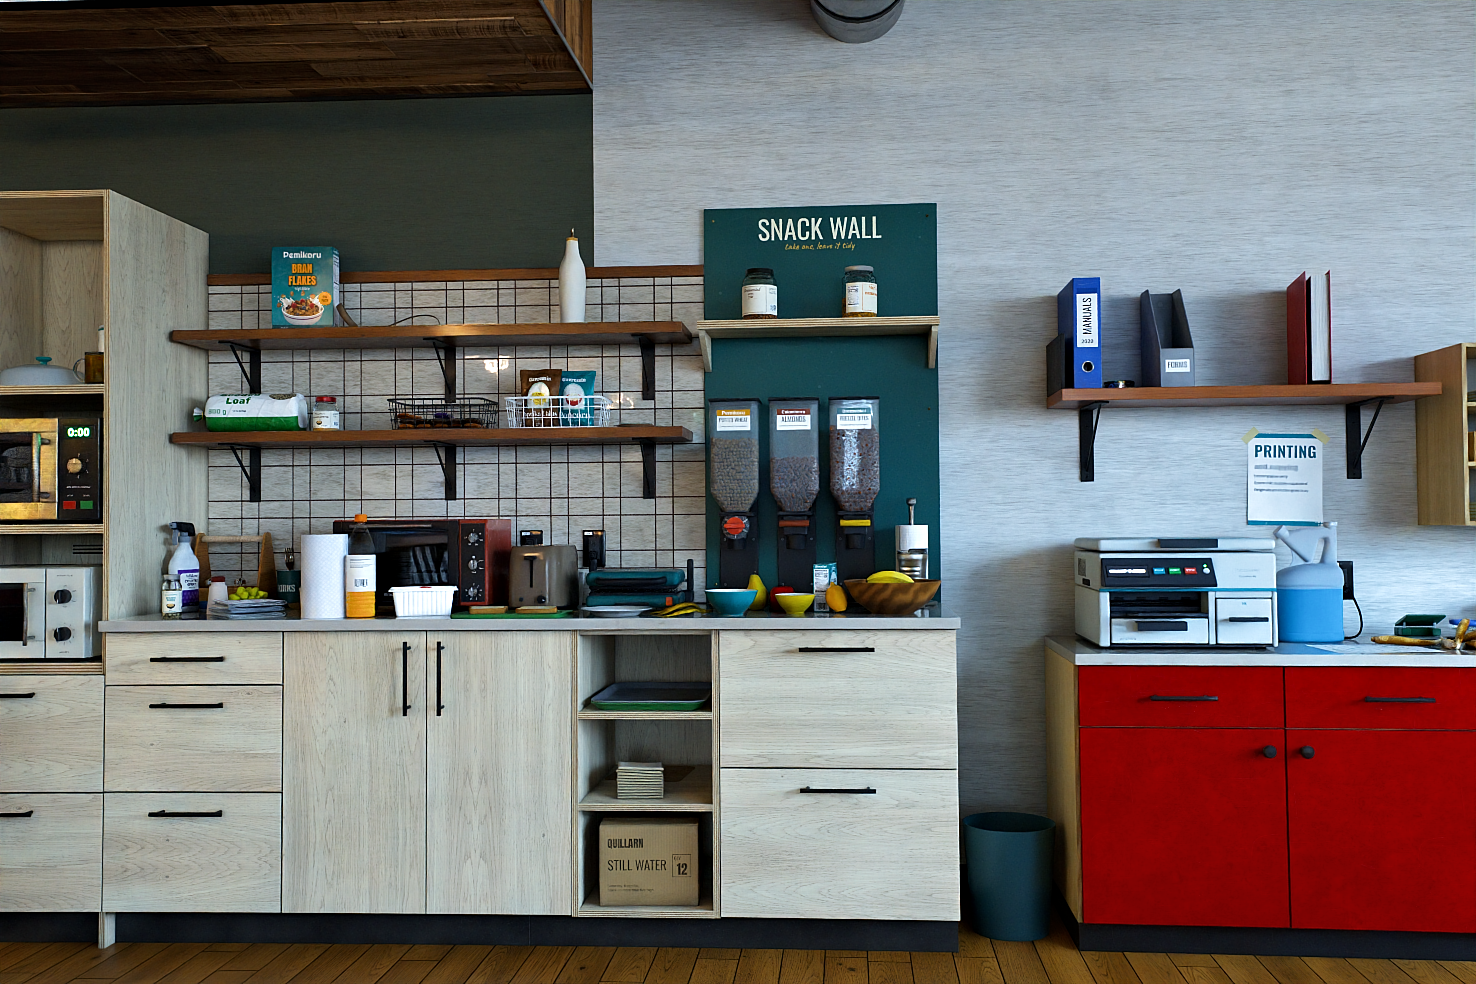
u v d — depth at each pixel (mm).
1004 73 4210
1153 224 4164
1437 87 4110
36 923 3826
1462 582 4067
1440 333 4091
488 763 3669
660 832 3671
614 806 3641
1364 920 3518
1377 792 3523
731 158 4269
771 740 3612
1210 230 4150
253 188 4386
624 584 3829
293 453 4347
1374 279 4109
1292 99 4142
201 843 3724
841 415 4014
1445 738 3514
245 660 3728
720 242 4245
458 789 3674
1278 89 4146
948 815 3572
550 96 4319
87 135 4433
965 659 4173
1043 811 4143
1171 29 4175
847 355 4205
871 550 4175
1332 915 3524
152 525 4018
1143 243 4164
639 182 4290
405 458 4314
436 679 3645
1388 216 4111
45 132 4444
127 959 3660
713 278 4244
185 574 4039
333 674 3708
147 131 4418
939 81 4225
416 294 4325
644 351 4258
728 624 3594
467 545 3923
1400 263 4105
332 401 4149
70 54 3980
